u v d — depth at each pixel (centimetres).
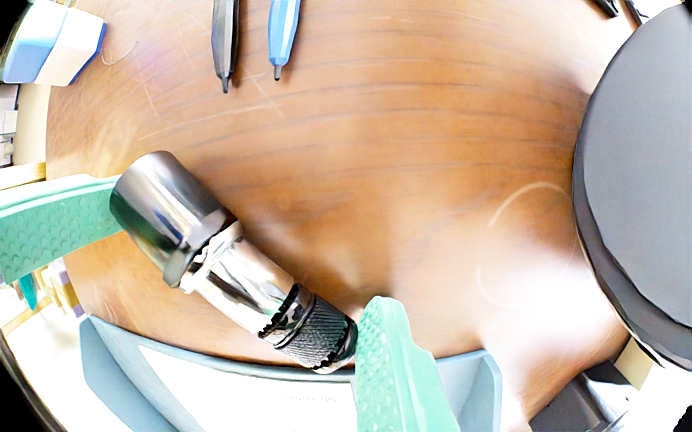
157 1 5.8
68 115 6.9
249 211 8.1
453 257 8.4
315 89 7.2
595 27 5.6
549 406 11.7
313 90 7.2
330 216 8.1
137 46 6.4
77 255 9.1
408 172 7.8
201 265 5.4
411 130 7.5
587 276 8.8
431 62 6.9
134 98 7.0
